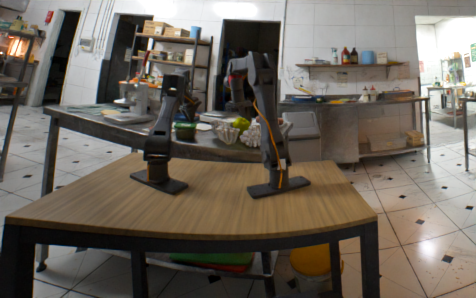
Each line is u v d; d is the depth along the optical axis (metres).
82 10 2.538
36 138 1.068
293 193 0.503
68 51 3.544
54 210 0.160
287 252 0.871
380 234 1.095
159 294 0.400
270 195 0.474
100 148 1.453
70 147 1.211
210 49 2.894
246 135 0.792
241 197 0.435
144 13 2.861
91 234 0.166
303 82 3.030
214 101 2.678
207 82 2.719
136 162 0.448
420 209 1.376
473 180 1.724
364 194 1.706
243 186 0.499
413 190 1.722
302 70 3.089
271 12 3.307
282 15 3.322
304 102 2.547
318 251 0.729
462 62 5.851
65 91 2.002
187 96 0.855
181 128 0.760
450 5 3.871
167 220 0.264
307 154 1.791
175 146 0.657
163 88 0.633
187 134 0.731
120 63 2.806
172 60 2.602
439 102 6.247
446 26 6.937
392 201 1.551
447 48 6.792
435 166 2.247
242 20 3.249
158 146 0.424
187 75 0.856
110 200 0.249
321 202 0.466
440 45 7.271
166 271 0.517
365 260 0.349
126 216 0.228
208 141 0.760
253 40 6.184
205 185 0.452
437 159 2.465
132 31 3.201
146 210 0.268
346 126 2.417
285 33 3.234
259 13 3.268
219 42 2.994
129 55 3.064
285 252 0.868
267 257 0.573
